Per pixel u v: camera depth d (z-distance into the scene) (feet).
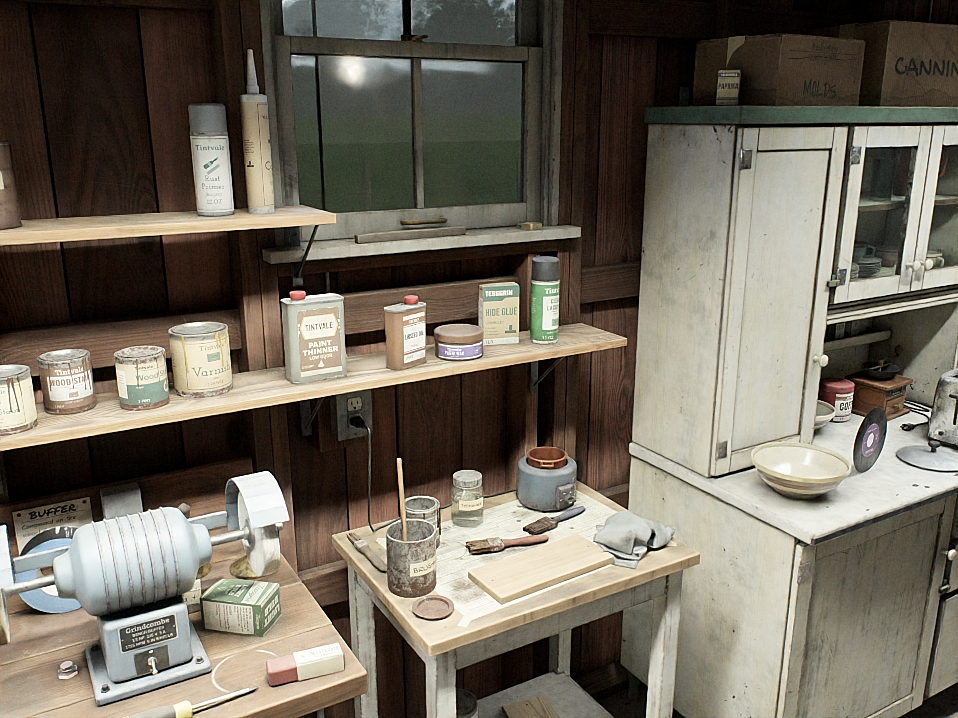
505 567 5.897
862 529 6.725
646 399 7.672
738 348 6.845
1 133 5.101
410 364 5.954
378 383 5.721
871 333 8.999
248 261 5.740
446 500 7.414
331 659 4.430
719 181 6.555
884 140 7.141
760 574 6.763
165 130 5.564
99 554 4.098
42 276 5.397
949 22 9.309
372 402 6.479
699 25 7.383
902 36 7.119
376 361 6.118
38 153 5.224
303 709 4.322
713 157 6.573
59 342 5.402
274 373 5.835
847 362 9.283
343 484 6.865
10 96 5.079
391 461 7.045
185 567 4.271
